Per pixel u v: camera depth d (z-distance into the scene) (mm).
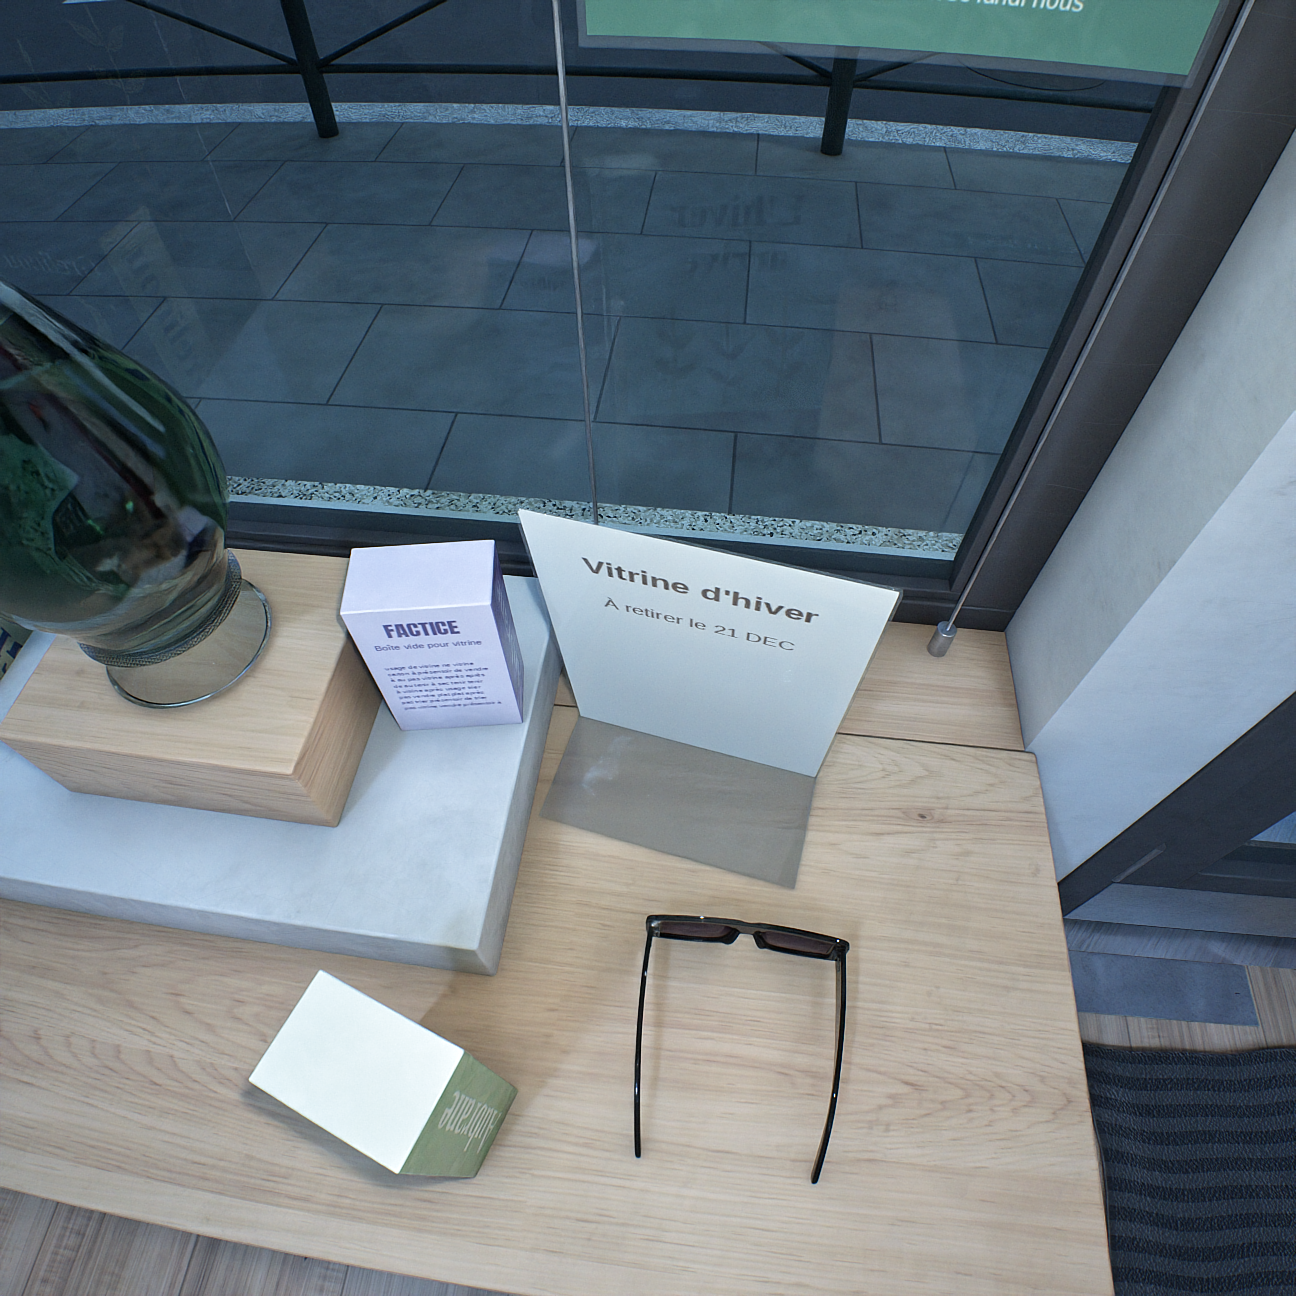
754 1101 531
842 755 683
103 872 543
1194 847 815
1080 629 602
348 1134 359
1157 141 408
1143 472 527
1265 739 619
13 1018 559
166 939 595
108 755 505
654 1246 483
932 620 758
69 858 549
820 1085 536
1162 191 395
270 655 541
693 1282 472
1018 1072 538
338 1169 508
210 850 553
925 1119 523
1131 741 653
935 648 732
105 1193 496
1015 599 718
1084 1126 517
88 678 531
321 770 529
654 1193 500
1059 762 695
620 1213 494
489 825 564
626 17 363
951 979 575
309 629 553
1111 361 513
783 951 585
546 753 686
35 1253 842
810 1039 553
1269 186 408
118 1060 544
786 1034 556
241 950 590
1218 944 1033
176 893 535
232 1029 558
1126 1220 851
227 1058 546
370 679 597
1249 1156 885
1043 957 583
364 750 599
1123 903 966
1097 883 904
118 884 539
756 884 619
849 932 596
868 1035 554
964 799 658
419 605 488
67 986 573
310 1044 381
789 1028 558
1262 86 373
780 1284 471
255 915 527
